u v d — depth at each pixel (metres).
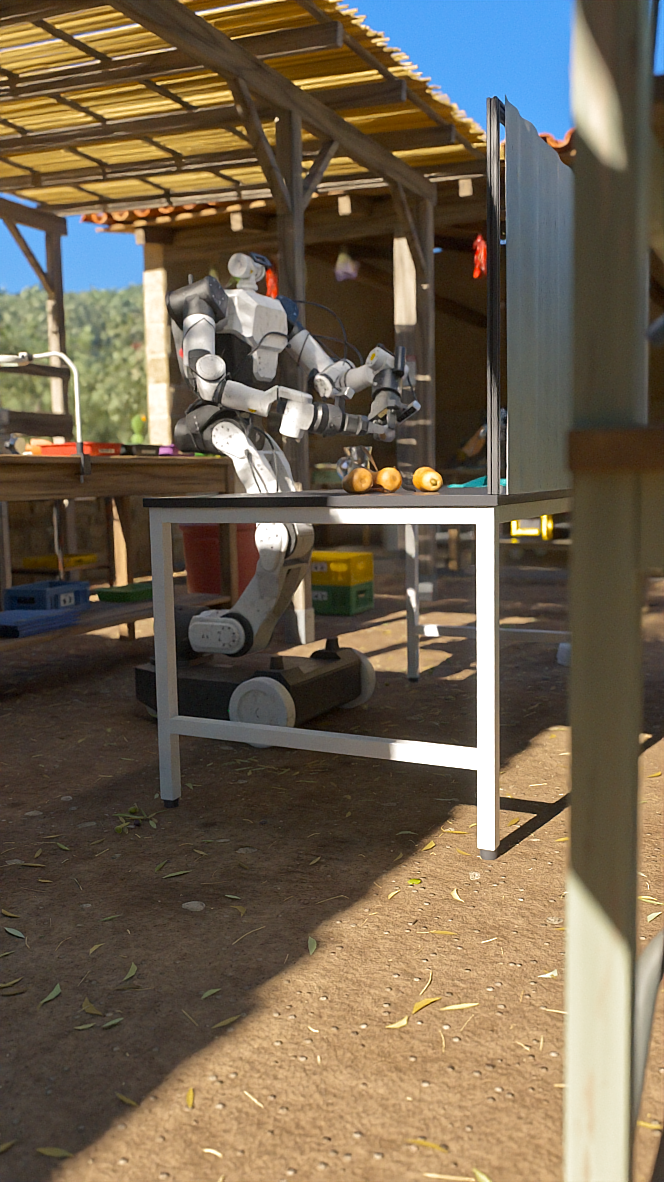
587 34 0.666
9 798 2.458
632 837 0.720
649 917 1.728
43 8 3.748
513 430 1.952
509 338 1.916
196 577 4.956
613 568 0.696
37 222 6.929
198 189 6.598
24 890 1.899
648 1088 1.255
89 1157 1.146
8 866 2.020
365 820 2.247
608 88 0.664
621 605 0.697
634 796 0.722
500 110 1.848
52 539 7.368
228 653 3.117
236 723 2.270
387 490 2.224
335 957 1.613
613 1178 0.745
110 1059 1.341
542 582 7.009
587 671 0.712
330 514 2.082
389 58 4.370
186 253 8.311
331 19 3.973
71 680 3.895
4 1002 1.494
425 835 2.149
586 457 0.682
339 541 11.628
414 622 3.690
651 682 3.645
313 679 2.976
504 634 3.538
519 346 1.956
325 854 2.053
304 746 2.171
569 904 0.737
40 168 6.348
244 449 3.012
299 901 1.826
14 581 7.009
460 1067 1.307
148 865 2.010
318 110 4.589
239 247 8.083
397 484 2.278
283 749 2.851
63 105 5.131
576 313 0.689
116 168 6.072
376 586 6.971
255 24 4.065
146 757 2.793
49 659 4.343
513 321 1.926
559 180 2.206
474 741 2.892
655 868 1.946
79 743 2.954
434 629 3.657
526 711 3.242
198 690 3.016
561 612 5.484
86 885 1.918
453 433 13.365
